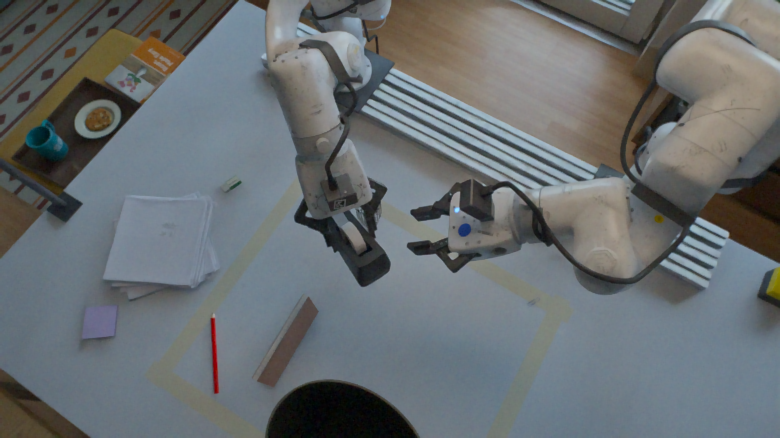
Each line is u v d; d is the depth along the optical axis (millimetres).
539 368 1112
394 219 1245
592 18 2372
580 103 2258
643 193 684
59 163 1683
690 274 1142
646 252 710
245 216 1254
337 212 804
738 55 583
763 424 1064
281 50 757
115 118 1726
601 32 2391
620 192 646
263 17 1482
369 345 1136
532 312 1157
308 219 814
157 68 1809
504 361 1119
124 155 1322
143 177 1298
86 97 1776
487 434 1065
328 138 726
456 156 1260
